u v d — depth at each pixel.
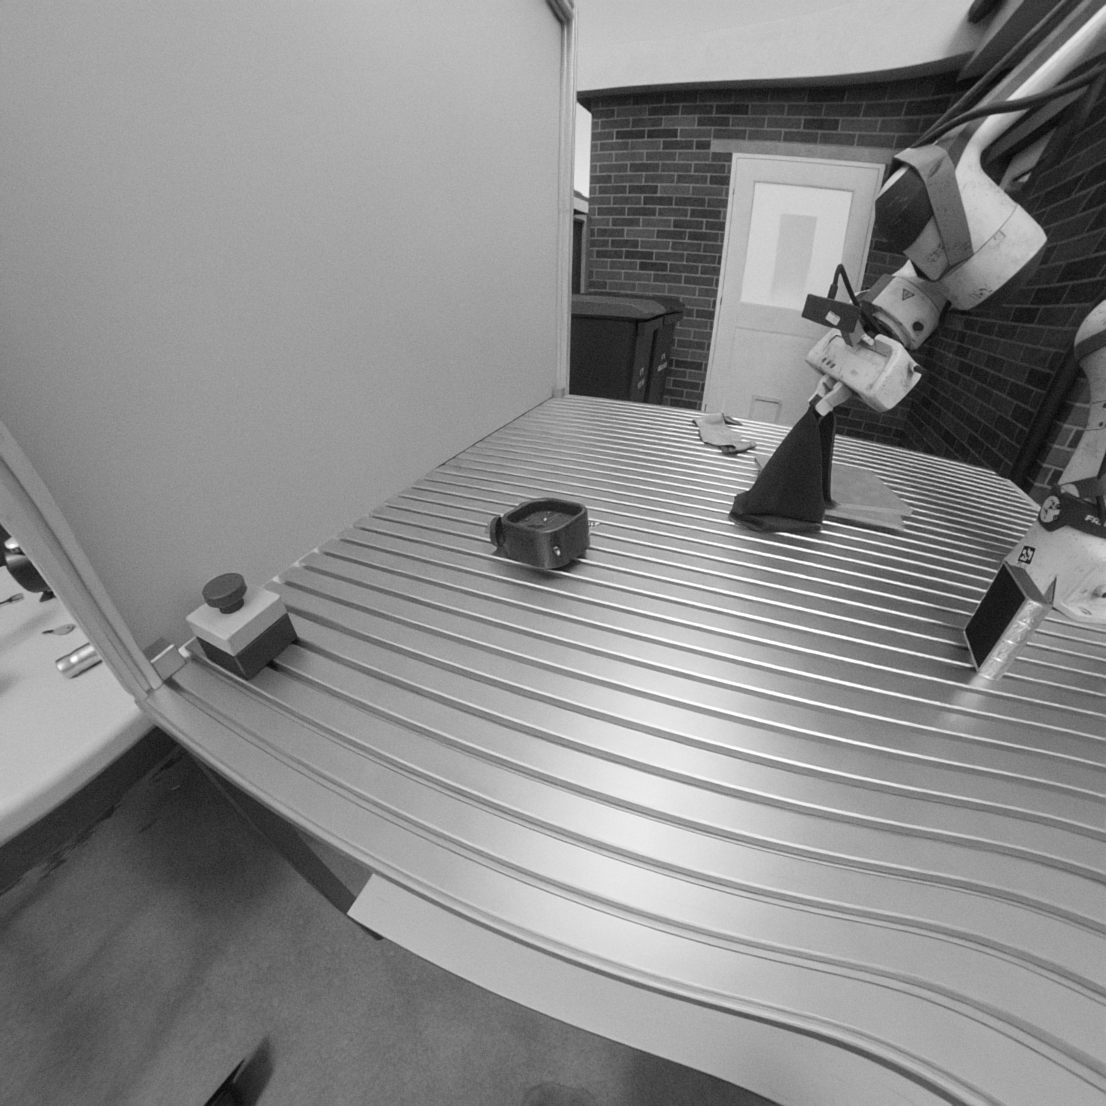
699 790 0.309
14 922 0.757
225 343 0.382
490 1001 0.737
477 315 0.793
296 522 0.528
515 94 0.686
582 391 2.214
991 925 0.211
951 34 1.719
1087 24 0.289
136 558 0.346
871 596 0.502
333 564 0.537
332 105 0.392
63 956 0.715
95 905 0.781
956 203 0.334
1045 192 1.461
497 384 0.927
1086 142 1.343
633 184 2.740
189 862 0.889
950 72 1.836
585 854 0.271
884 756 0.333
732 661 0.425
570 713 0.367
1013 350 1.542
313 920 0.834
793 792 0.304
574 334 2.063
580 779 0.317
